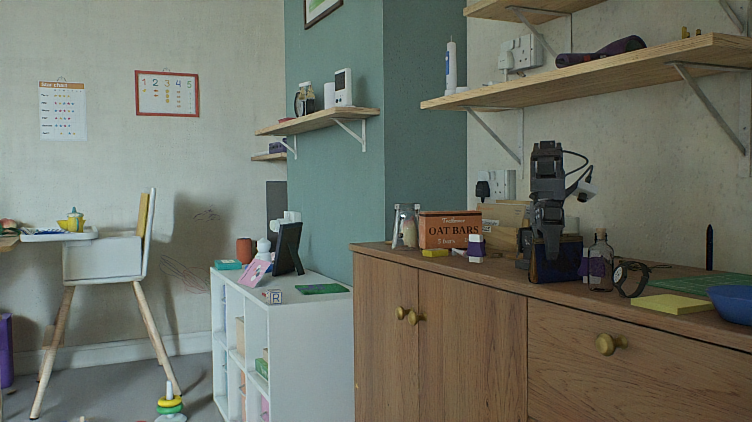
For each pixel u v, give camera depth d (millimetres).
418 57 1913
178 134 3460
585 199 1090
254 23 3615
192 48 3473
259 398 2094
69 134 3225
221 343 2468
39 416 2607
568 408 989
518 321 1098
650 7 1342
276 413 1808
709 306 843
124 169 3349
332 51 2235
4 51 3092
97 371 3218
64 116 3212
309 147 2496
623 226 1429
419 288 1423
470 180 1991
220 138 3559
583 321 953
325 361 1867
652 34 1340
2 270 3127
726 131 1131
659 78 1247
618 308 879
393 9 1870
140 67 3362
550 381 1026
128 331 3391
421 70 1920
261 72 3644
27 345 3187
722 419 747
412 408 1473
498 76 1840
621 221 1434
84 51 3244
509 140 1802
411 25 1899
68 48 3212
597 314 929
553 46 1621
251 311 2070
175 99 3439
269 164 3687
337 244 2250
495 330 1161
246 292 2029
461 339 1268
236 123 3594
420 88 1921
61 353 3242
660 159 1331
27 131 3148
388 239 1895
